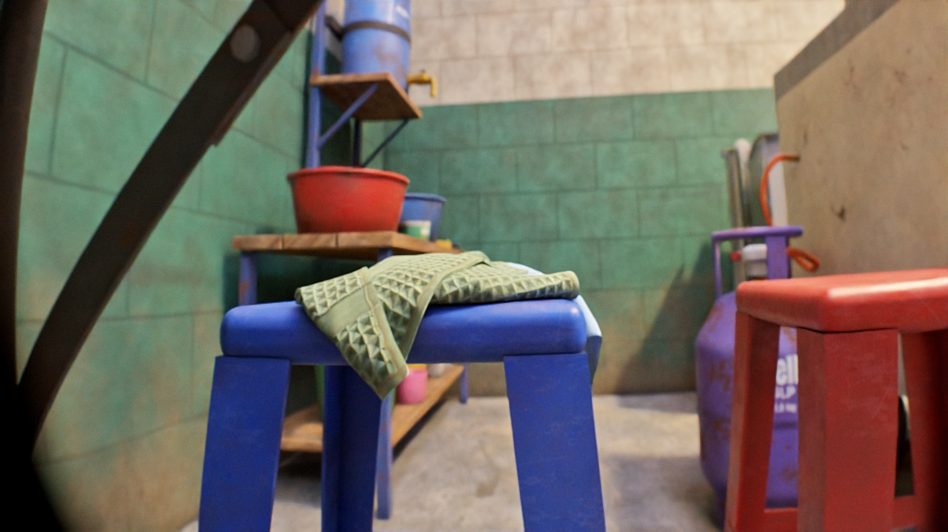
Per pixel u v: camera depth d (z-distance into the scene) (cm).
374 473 58.3
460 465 140.5
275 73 145.1
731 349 94.4
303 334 33.0
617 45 242.3
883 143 89.1
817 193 115.2
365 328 31.5
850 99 99.8
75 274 17.9
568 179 234.1
